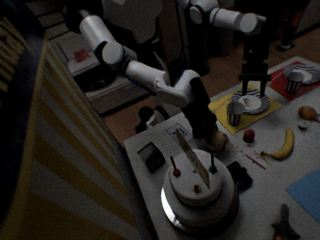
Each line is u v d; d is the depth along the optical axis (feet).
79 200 0.892
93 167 1.328
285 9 7.727
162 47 6.456
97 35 2.021
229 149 2.472
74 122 1.394
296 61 3.403
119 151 2.758
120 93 6.803
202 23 2.552
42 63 0.964
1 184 0.389
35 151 0.728
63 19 5.677
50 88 1.223
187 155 1.536
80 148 1.257
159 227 2.004
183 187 1.517
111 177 1.661
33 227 0.548
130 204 1.867
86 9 2.068
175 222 1.823
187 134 2.772
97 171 1.370
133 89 6.932
